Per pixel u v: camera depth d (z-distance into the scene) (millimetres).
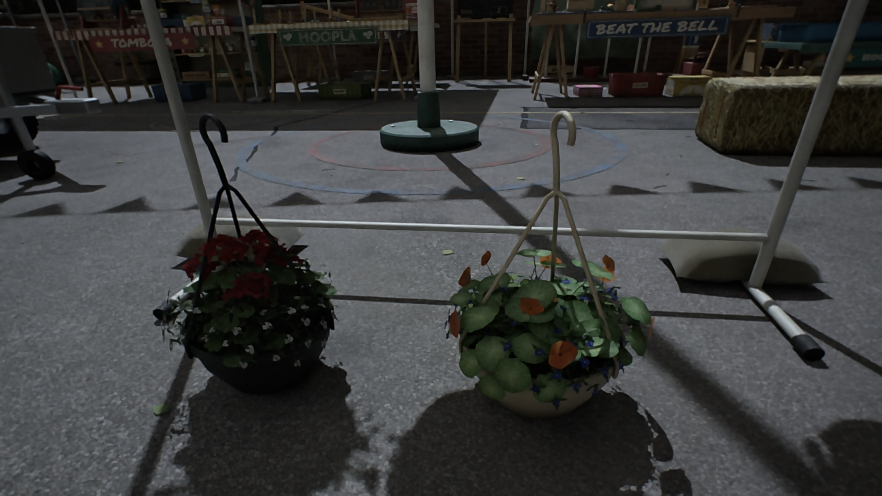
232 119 3662
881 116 2058
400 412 769
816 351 846
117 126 3512
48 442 727
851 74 5614
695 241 1137
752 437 702
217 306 730
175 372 875
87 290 1176
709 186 1816
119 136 3129
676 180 1899
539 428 730
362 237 1443
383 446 706
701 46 6265
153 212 1706
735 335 936
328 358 904
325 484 647
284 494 634
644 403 773
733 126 2183
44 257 1366
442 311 1048
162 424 756
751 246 1074
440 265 1256
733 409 755
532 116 3409
